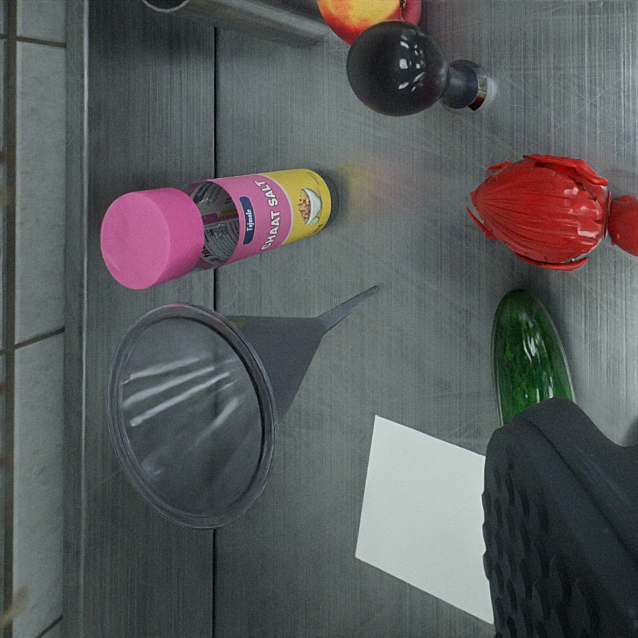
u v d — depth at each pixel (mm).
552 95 242
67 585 233
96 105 238
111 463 245
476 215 255
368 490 273
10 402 216
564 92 241
